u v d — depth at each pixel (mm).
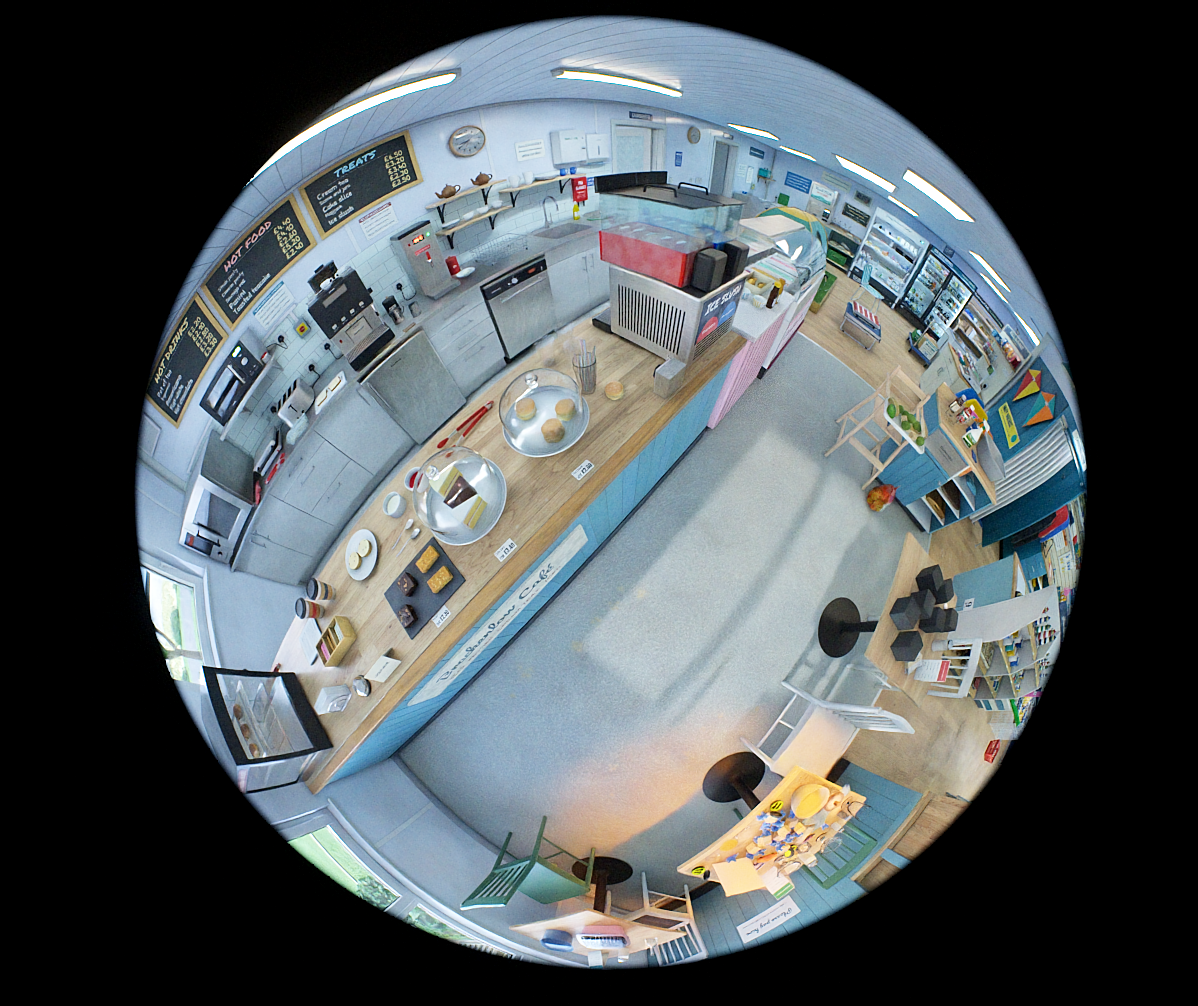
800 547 1684
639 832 961
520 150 1131
